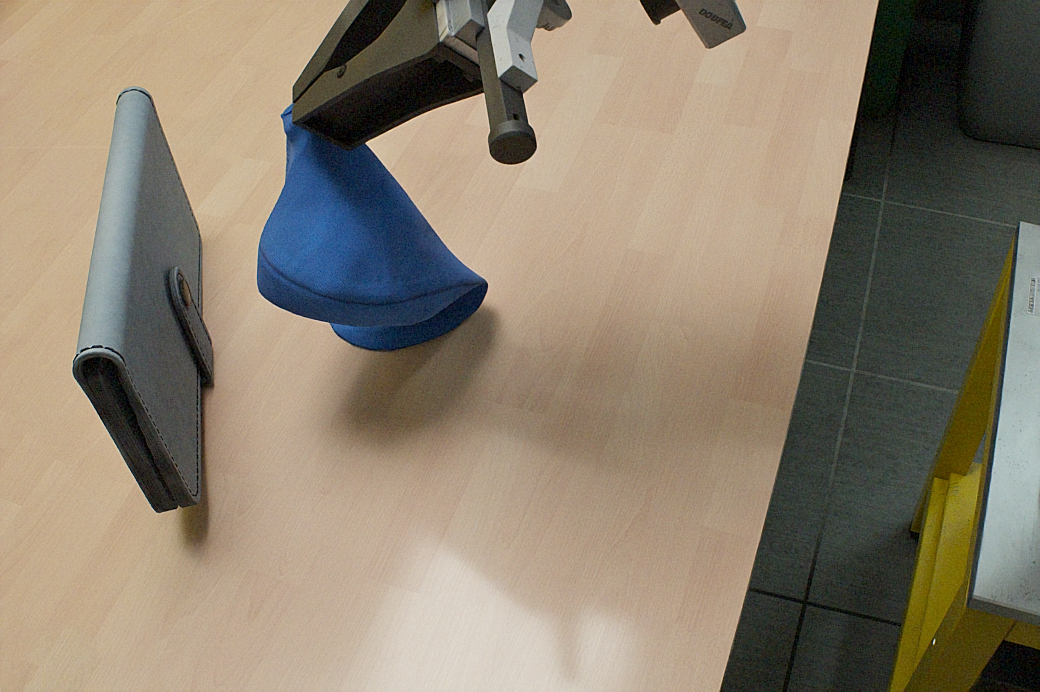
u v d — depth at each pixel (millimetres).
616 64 614
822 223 510
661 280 492
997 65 1502
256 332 491
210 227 545
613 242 512
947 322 1374
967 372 965
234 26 685
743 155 549
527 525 410
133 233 399
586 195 537
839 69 597
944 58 1783
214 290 513
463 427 444
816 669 1069
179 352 434
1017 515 647
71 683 375
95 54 681
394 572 400
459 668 371
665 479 419
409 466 433
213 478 436
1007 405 705
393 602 391
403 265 402
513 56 286
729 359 457
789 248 500
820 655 1079
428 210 539
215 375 475
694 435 432
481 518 413
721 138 560
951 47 1806
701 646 369
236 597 397
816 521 1190
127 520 424
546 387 455
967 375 959
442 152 570
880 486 1213
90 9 726
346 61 362
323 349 480
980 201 1528
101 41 692
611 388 452
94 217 561
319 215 375
